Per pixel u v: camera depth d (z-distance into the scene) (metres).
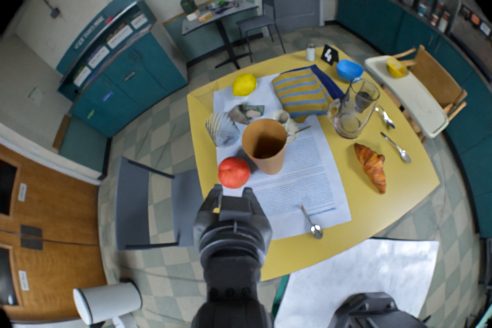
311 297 0.327
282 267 0.343
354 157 0.383
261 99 0.514
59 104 0.967
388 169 0.345
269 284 0.945
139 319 0.993
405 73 0.381
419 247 0.271
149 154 1.600
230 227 0.141
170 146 1.545
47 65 0.586
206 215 0.170
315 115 0.449
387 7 0.668
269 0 1.052
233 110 0.472
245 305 0.079
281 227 0.375
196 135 0.530
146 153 1.621
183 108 1.692
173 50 1.543
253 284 0.101
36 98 0.554
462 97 0.224
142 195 0.612
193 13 1.081
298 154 0.424
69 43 0.658
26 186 0.529
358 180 0.362
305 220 0.367
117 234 0.437
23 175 0.498
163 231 1.261
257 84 0.543
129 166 0.581
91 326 0.417
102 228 1.490
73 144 1.224
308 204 0.377
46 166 0.883
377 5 0.766
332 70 0.494
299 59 0.548
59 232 0.867
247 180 0.400
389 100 0.401
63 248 0.838
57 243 0.781
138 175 0.618
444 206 0.690
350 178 0.369
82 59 0.983
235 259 0.117
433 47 0.468
